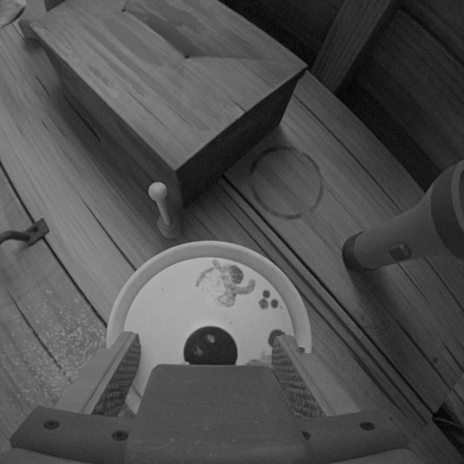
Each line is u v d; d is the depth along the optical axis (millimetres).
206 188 313
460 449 895
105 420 75
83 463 56
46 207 293
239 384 65
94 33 231
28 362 256
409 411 288
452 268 332
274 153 334
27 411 244
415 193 347
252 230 312
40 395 250
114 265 289
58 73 298
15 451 52
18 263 276
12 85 319
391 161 352
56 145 308
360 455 66
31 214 290
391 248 223
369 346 299
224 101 226
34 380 253
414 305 315
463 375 617
